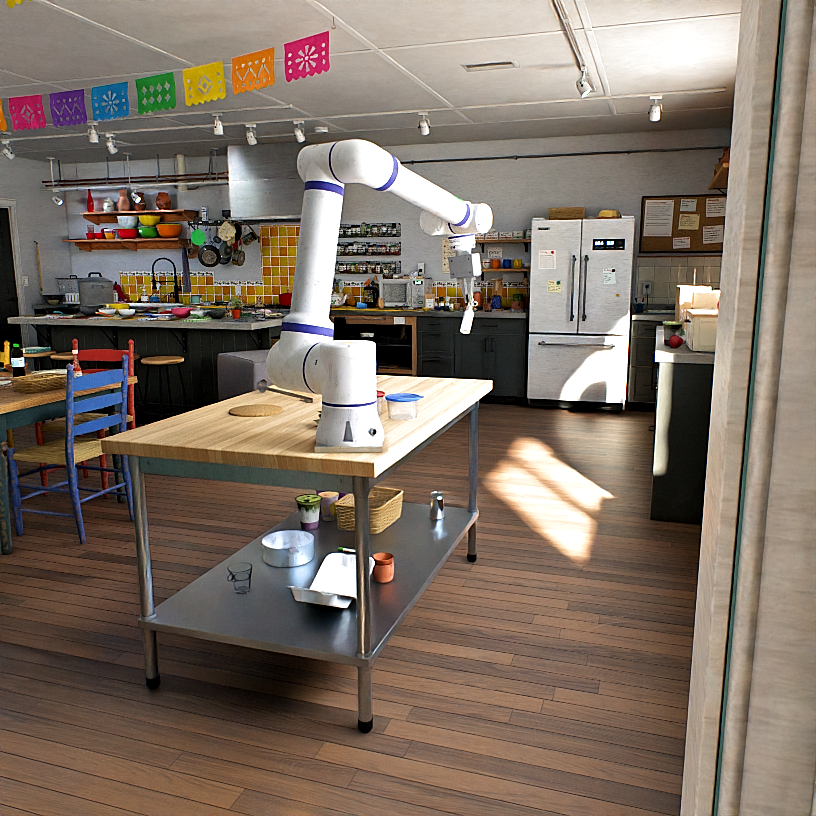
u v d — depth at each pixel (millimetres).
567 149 7336
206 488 4658
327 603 2354
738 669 454
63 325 6644
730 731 464
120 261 9216
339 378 2061
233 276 8759
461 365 7391
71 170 9196
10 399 3556
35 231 8885
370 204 8072
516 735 2207
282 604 2509
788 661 446
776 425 425
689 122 6624
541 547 3669
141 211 8655
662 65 4715
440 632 2826
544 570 3394
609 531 3885
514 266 7534
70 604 3070
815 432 418
